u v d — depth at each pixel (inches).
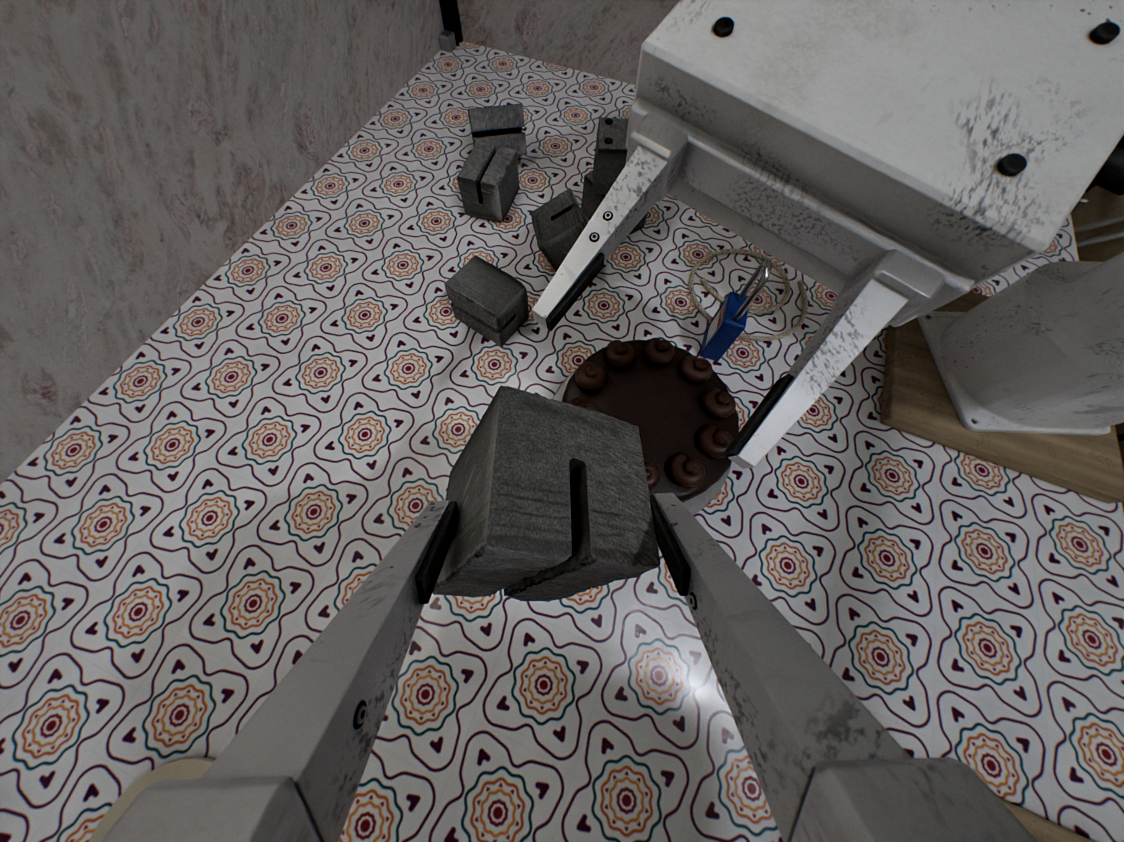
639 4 18.81
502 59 22.52
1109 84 4.13
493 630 10.89
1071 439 12.96
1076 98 4.13
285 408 13.48
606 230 5.11
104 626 10.75
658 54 4.75
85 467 12.52
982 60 4.31
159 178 13.10
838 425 13.61
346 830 9.17
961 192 4.04
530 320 15.16
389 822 9.25
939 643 10.96
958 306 15.14
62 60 10.35
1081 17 4.30
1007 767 9.88
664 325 15.18
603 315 15.32
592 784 9.59
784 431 4.49
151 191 13.03
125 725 9.89
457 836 9.17
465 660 10.59
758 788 9.62
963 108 4.22
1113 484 12.36
